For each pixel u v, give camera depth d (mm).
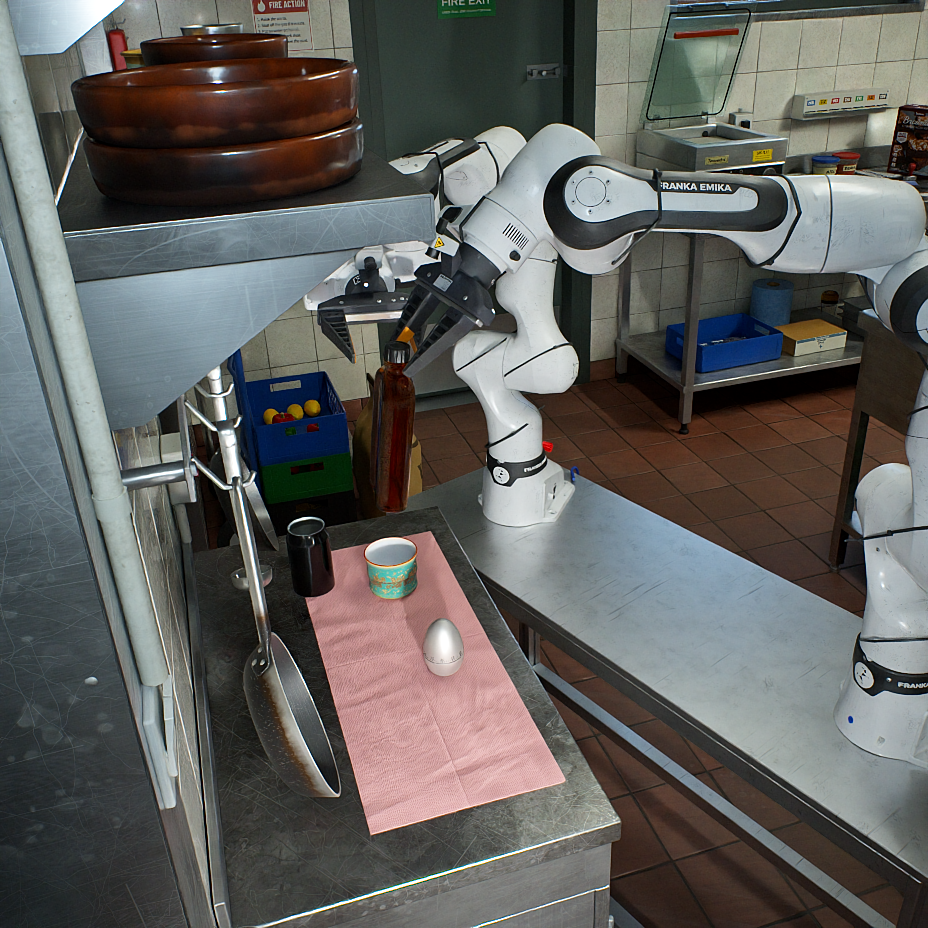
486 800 1108
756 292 4354
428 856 1043
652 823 2184
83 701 619
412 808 1102
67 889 683
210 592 1510
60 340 567
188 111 649
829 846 2109
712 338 4275
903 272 1056
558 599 1701
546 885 1091
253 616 1449
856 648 1343
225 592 1509
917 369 2493
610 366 4499
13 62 500
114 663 613
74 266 647
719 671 1512
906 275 1048
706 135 4026
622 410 4206
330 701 1272
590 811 1089
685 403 3896
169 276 726
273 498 3156
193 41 964
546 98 3965
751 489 3535
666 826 2175
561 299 4394
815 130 4283
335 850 1055
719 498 3487
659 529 1897
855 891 2004
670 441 3920
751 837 1977
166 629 1008
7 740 614
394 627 1408
